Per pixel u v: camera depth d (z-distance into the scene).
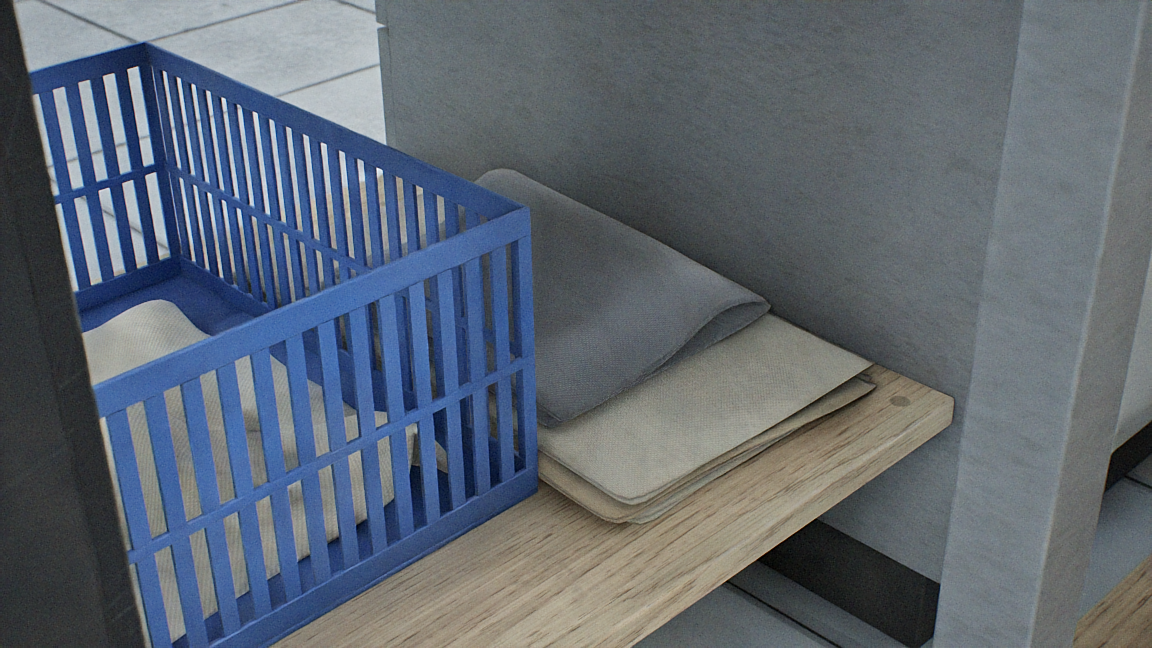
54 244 0.391
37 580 0.363
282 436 0.769
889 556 0.912
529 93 1.003
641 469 0.741
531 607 0.679
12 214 0.325
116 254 1.446
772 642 0.950
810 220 0.860
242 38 2.009
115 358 0.845
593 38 0.938
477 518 0.729
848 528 0.929
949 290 0.806
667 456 0.751
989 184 0.763
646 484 0.731
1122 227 0.472
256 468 0.745
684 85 0.895
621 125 0.948
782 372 0.822
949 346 0.819
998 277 0.499
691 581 0.697
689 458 0.750
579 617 0.673
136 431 0.761
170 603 0.675
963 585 0.560
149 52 0.887
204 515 0.605
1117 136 0.449
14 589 0.359
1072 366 0.490
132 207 1.541
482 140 1.059
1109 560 1.017
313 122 0.781
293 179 1.597
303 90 1.832
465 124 1.067
